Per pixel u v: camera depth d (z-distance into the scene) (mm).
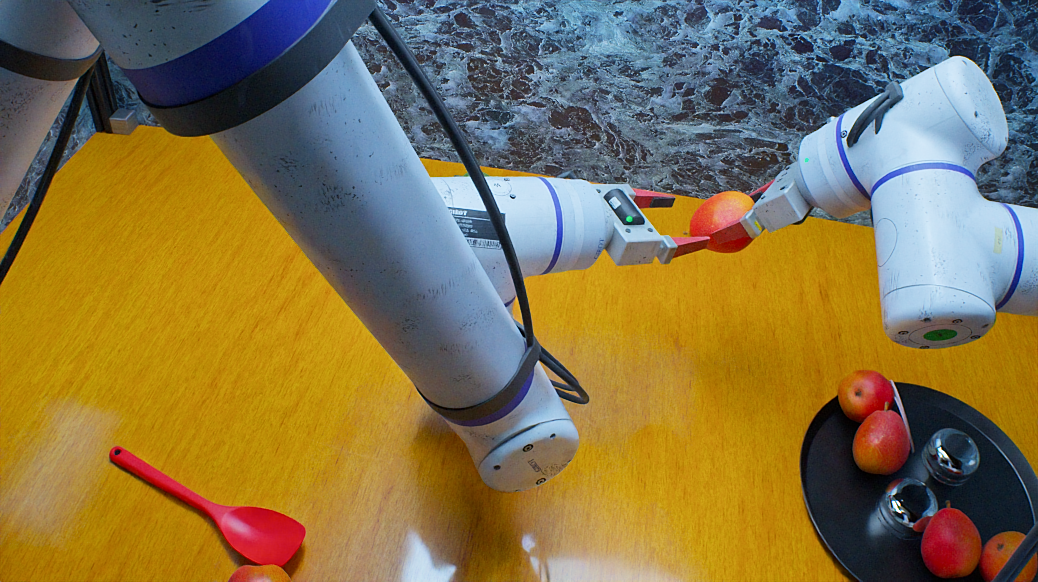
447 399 618
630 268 1172
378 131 442
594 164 1306
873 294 1158
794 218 772
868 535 843
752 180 1271
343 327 1052
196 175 1294
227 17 332
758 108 1180
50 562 760
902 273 605
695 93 1184
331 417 940
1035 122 1087
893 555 822
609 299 1120
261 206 1238
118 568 767
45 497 820
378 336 560
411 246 491
